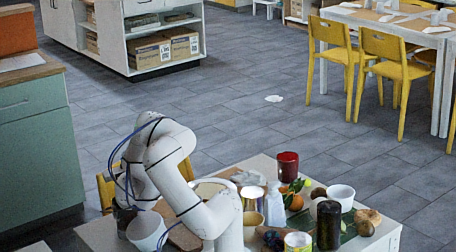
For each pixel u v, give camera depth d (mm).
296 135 4186
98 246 1695
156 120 1419
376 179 3587
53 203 3001
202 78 5326
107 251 1673
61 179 3000
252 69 5568
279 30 6928
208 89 5058
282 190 1920
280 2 7308
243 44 6369
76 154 3027
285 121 4418
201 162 3788
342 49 4665
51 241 2923
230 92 4991
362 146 4020
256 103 4757
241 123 4380
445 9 4330
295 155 2068
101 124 4344
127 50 5234
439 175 3630
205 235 1349
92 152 3902
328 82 5232
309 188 2037
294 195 1877
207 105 4713
